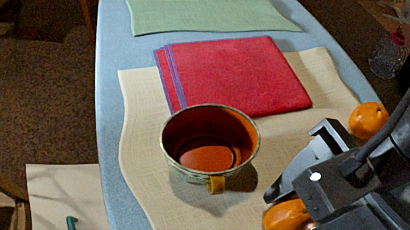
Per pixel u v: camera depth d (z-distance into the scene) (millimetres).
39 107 1380
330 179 123
